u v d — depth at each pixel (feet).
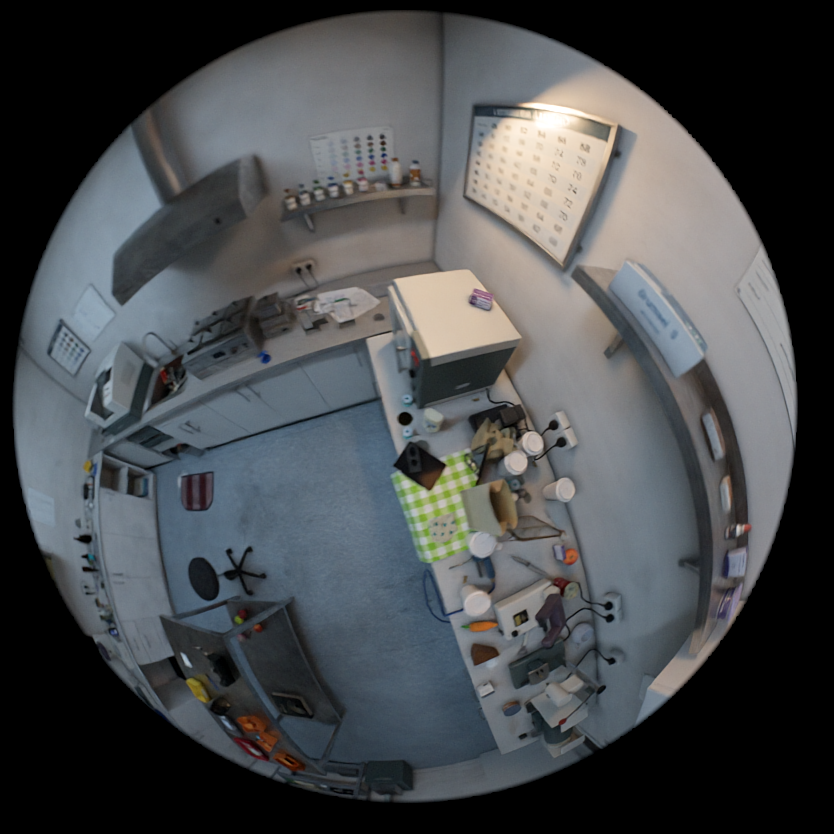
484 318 2.363
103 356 2.532
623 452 1.549
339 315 4.050
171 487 5.311
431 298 2.507
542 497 2.615
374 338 3.772
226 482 5.544
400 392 3.323
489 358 2.458
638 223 0.719
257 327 3.699
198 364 3.235
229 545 4.727
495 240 2.530
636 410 1.347
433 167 2.763
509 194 1.802
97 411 2.265
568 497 2.217
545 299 2.139
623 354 1.375
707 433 0.502
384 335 3.795
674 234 0.477
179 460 5.701
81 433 2.406
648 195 0.484
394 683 3.132
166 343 3.595
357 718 2.311
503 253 2.504
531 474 2.759
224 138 1.066
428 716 2.403
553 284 1.930
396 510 5.328
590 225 1.156
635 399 1.341
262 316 3.544
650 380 0.774
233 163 1.251
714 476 0.409
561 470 2.599
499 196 1.965
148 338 3.321
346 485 5.604
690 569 0.498
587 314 1.646
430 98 1.416
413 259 4.693
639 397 1.294
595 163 0.683
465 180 2.311
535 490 2.663
